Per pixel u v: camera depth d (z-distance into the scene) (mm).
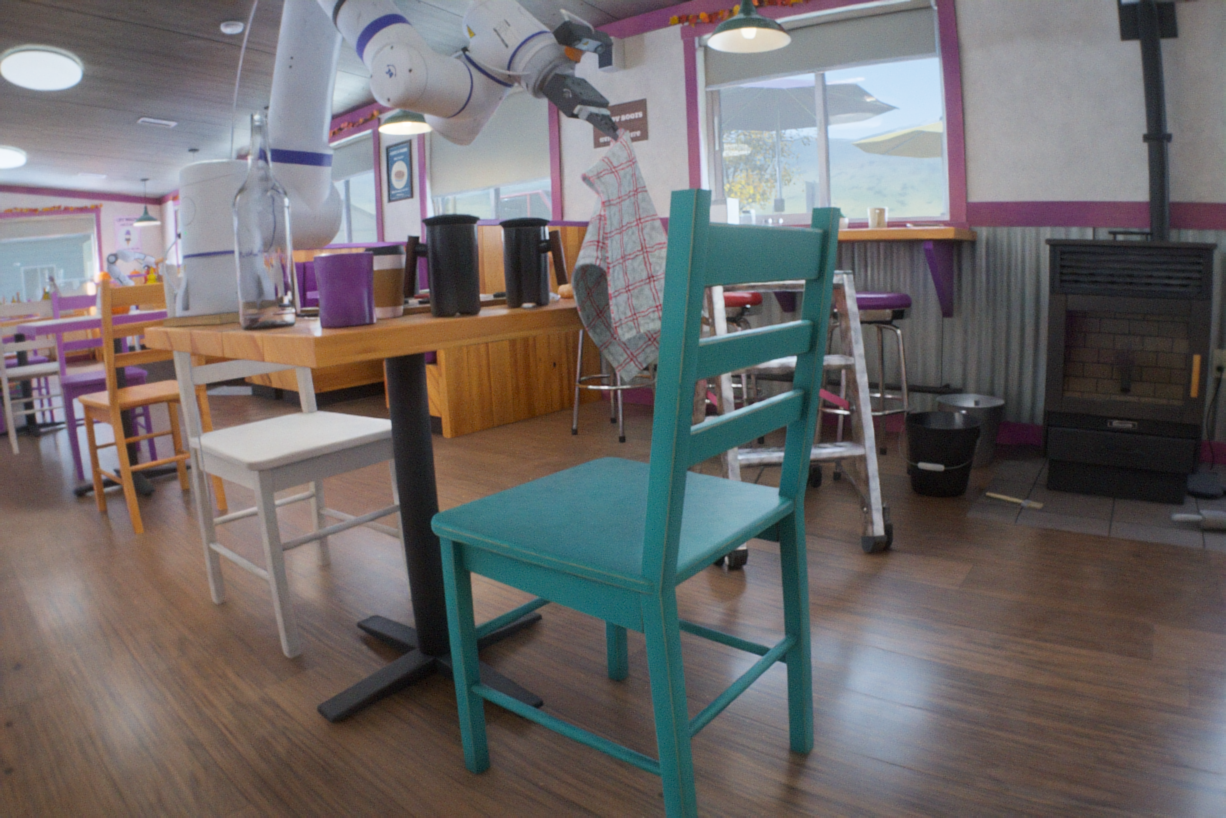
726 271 796
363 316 924
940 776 1020
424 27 4009
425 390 1341
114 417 2150
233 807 969
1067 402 2191
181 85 4713
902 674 1338
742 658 1455
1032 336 2860
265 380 4862
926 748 1098
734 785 1060
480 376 3673
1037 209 2755
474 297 1015
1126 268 2248
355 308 915
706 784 1067
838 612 1627
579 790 1065
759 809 998
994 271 2927
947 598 1642
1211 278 1855
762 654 1160
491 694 1055
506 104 4625
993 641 1417
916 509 2275
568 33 1012
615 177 1036
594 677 1408
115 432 2153
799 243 926
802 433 1051
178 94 4915
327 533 1553
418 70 989
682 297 733
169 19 3549
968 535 2019
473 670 1084
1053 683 1225
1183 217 2373
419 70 990
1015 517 2098
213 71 4507
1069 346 2407
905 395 2622
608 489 1156
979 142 2874
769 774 1080
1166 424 2010
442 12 3801
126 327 2151
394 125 4385
